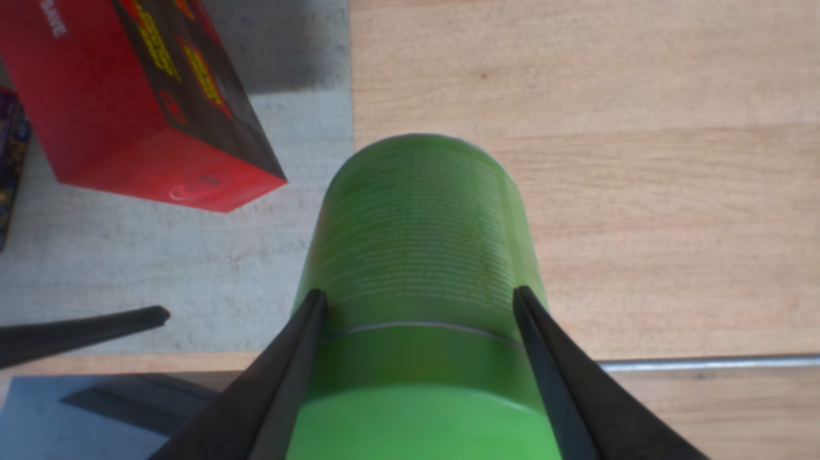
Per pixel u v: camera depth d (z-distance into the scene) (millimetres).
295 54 474
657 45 459
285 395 98
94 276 477
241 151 365
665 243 453
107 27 261
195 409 1158
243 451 81
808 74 452
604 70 461
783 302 447
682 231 453
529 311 127
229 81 433
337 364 126
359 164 207
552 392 101
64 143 261
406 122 468
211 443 81
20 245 481
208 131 315
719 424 1310
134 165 282
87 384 1172
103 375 1171
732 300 449
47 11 263
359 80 472
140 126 259
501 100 465
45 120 261
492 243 165
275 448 90
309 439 129
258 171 396
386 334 128
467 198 179
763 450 1303
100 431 1064
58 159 260
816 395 1301
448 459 132
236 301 469
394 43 471
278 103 473
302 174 470
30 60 263
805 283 446
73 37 262
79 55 262
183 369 471
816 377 1302
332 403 120
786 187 450
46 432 1071
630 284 454
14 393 1180
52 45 263
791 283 447
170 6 366
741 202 451
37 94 262
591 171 459
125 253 476
